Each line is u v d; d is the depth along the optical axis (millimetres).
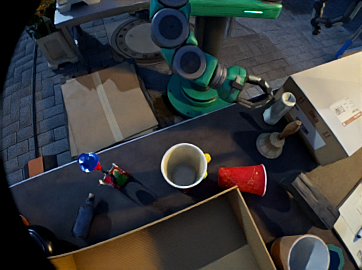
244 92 1605
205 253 397
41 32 1274
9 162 1072
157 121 1218
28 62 1456
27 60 1464
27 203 381
